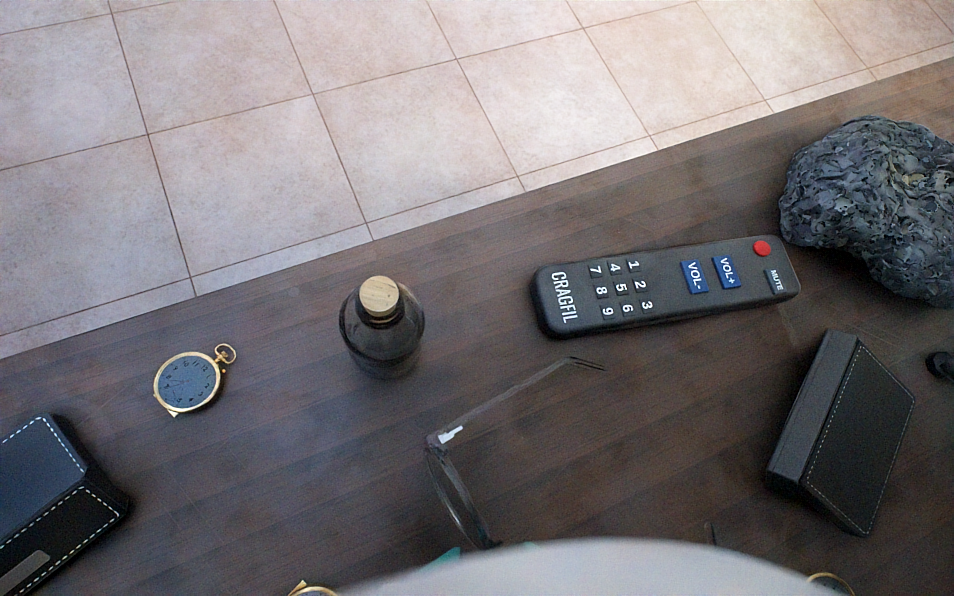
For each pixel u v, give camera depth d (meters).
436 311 0.307
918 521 0.298
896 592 0.284
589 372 0.305
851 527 0.276
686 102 1.100
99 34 0.990
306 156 0.953
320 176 0.943
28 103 0.925
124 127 0.930
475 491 0.276
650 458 0.293
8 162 0.884
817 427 0.278
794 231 0.332
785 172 0.372
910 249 0.313
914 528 0.297
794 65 1.173
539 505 0.278
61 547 0.232
